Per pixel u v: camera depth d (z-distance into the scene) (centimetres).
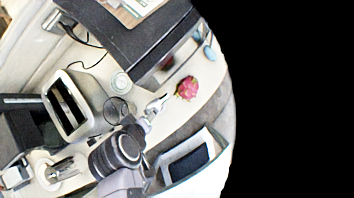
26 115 64.4
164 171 112.6
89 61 70.7
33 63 79.7
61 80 57.7
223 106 72.7
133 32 29.9
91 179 75.0
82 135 54.1
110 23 33.2
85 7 36.8
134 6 27.5
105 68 66.0
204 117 93.7
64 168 60.6
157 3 23.0
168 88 49.0
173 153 107.2
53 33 62.3
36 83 92.6
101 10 33.9
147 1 24.7
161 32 25.2
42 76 89.6
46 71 87.3
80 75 60.8
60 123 59.6
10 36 61.4
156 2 23.0
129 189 16.4
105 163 20.2
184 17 19.4
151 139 55.4
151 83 38.1
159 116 52.7
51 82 61.0
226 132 69.6
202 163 79.0
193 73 40.2
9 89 88.5
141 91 56.8
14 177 105.0
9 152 57.1
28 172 100.3
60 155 86.8
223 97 71.3
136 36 29.6
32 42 66.9
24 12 54.6
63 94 59.7
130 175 17.9
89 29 37.3
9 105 61.8
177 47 24.6
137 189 17.0
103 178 21.2
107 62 65.0
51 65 84.7
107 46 34.8
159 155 122.5
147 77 31.9
